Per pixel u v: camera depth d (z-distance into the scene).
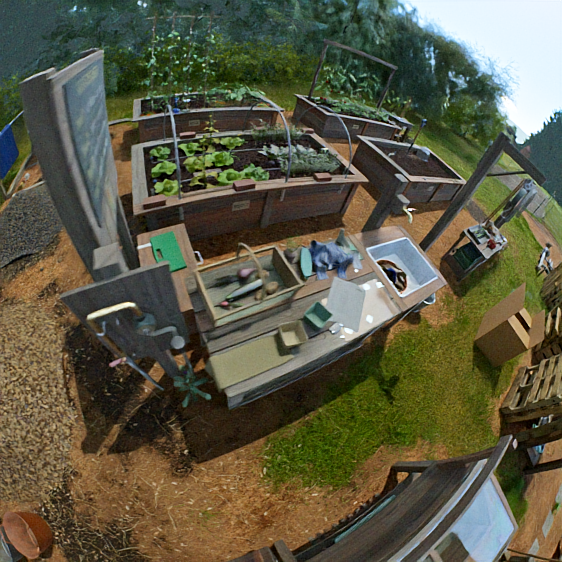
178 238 1.899
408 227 3.560
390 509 0.995
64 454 1.031
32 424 0.927
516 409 1.858
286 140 3.061
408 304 1.475
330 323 1.269
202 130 3.545
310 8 6.554
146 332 0.822
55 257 1.891
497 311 2.540
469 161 8.769
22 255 1.715
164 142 2.426
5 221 1.582
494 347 2.344
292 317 1.239
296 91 6.604
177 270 1.725
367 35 6.920
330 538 1.051
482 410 2.037
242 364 1.039
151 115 2.869
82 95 0.488
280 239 2.732
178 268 1.718
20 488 0.611
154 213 1.873
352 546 0.792
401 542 0.648
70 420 1.203
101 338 0.832
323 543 1.023
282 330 1.169
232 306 1.166
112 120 3.761
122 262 0.696
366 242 1.707
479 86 6.741
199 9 4.844
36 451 0.852
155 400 1.541
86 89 0.521
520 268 4.128
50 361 1.317
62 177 0.480
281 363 1.081
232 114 3.554
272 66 6.890
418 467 1.328
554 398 1.407
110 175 1.106
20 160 2.591
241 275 1.243
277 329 1.184
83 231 0.662
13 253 1.654
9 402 0.828
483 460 0.894
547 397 1.510
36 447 0.867
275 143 3.079
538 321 2.090
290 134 3.012
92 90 0.605
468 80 7.216
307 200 2.793
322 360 1.750
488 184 7.628
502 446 0.716
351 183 2.744
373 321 1.337
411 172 3.853
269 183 2.303
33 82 0.224
